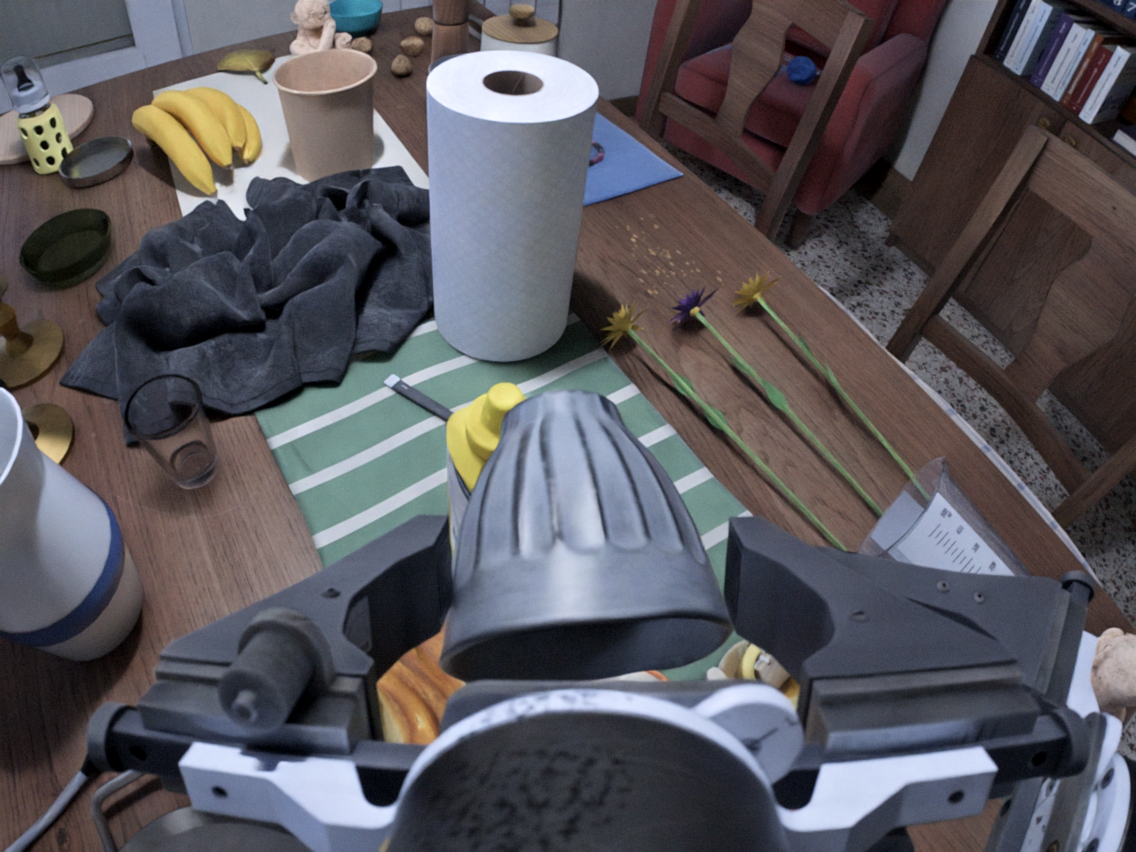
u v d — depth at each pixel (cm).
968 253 92.5
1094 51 134.2
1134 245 73.6
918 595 19.3
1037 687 17.1
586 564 17.3
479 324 58.4
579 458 19.7
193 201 72.0
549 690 9.4
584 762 7.4
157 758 10.5
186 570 46.8
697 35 186.1
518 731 8.1
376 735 11.9
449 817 7.0
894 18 184.9
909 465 60.6
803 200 188.1
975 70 160.3
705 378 64.0
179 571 46.6
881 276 203.2
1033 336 89.7
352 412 56.9
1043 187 81.4
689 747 8.0
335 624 13.1
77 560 35.5
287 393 57.1
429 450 55.6
